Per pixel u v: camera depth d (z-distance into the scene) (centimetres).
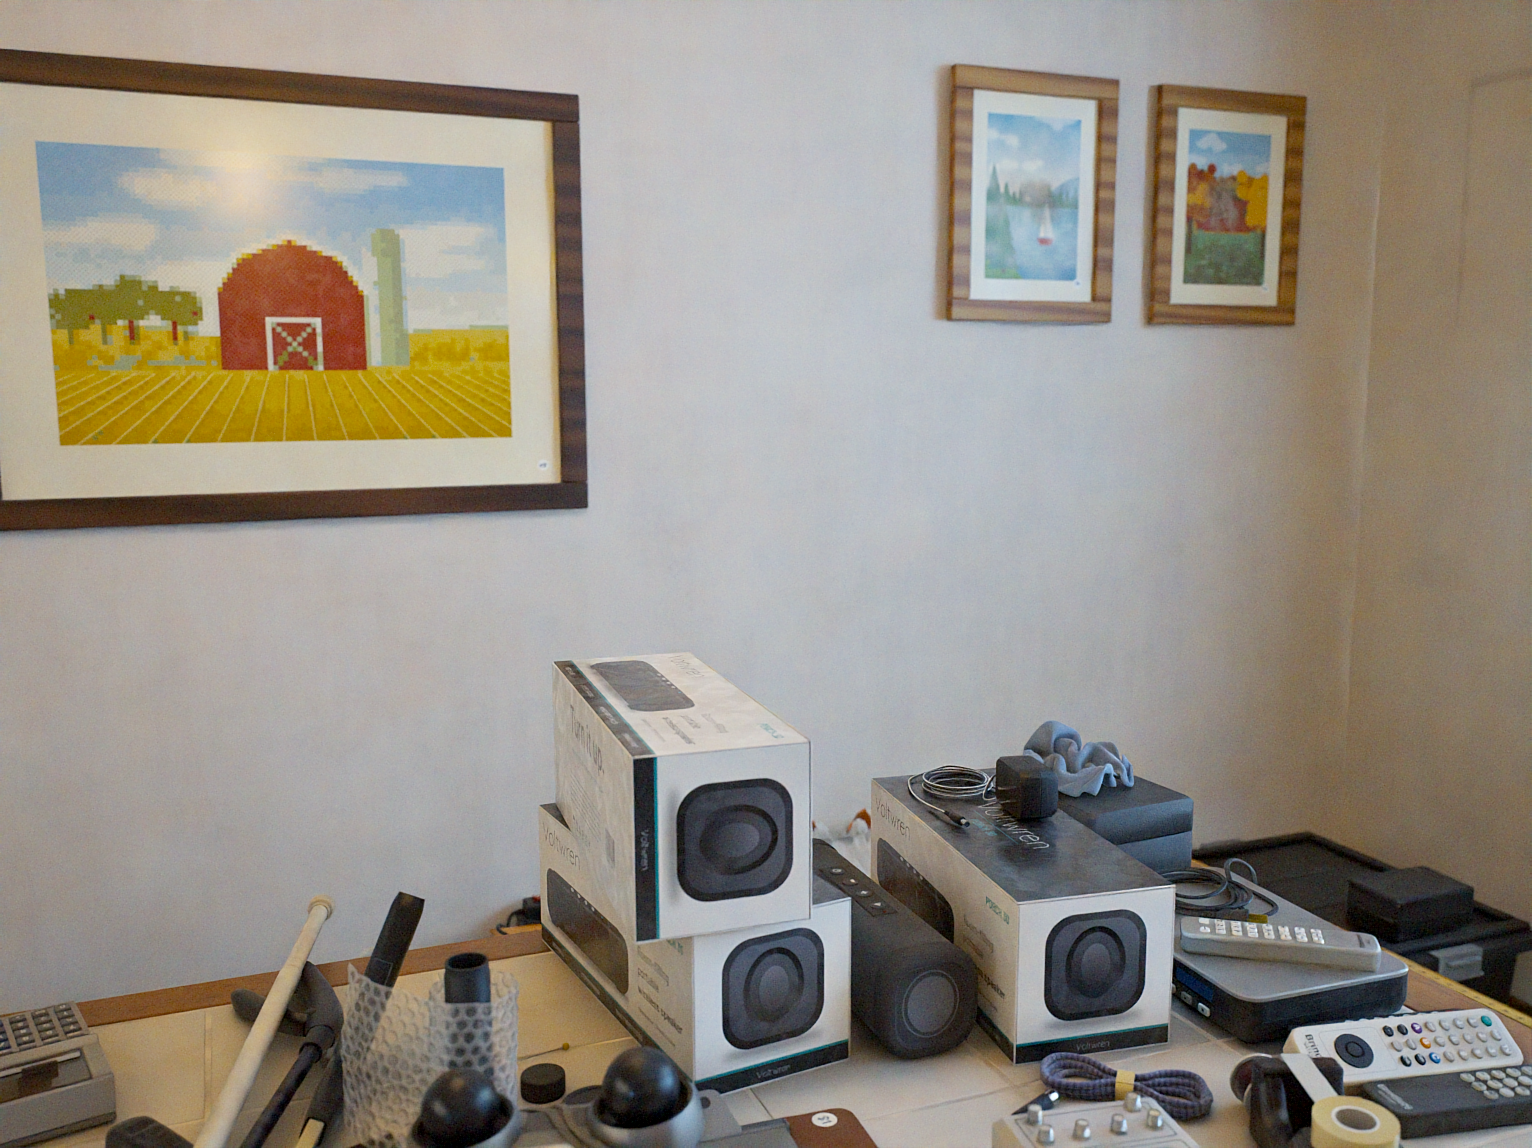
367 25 212.4
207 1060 112.7
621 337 234.3
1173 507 283.7
